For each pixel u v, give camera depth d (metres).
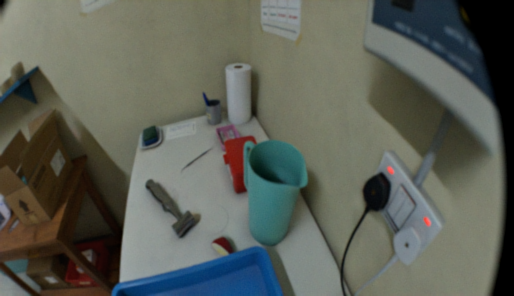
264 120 0.865
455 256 0.134
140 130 0.941
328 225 0.505
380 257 0.310
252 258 0.445
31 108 0.606
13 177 0.405
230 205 0.594
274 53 0.613
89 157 0.922
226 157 0.626
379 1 0.122
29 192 0.484
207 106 0.833
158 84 0.829
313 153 0.525
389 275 0.283
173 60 0.781
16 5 0.262
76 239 1.267
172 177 0.686
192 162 0.725
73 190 0.732
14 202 0.476
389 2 0.111
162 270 0.470
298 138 0.595
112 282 1.063
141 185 0.670
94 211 1.161
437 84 0.093
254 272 0.456
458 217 0.132
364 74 0.277
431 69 0.095
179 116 0.963
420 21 0.085
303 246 0.493
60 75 0.605
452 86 0.077
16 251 0.507
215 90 0.931
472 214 0.107
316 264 0.457
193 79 0.865
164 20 0.657
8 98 0.490
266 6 0.559
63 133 0.776
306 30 0.405
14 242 0.512
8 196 0.446
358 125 0.329
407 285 0.234
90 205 1.119
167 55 0.759
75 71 0.633
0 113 0.493
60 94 0.656
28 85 0.519
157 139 0.825
